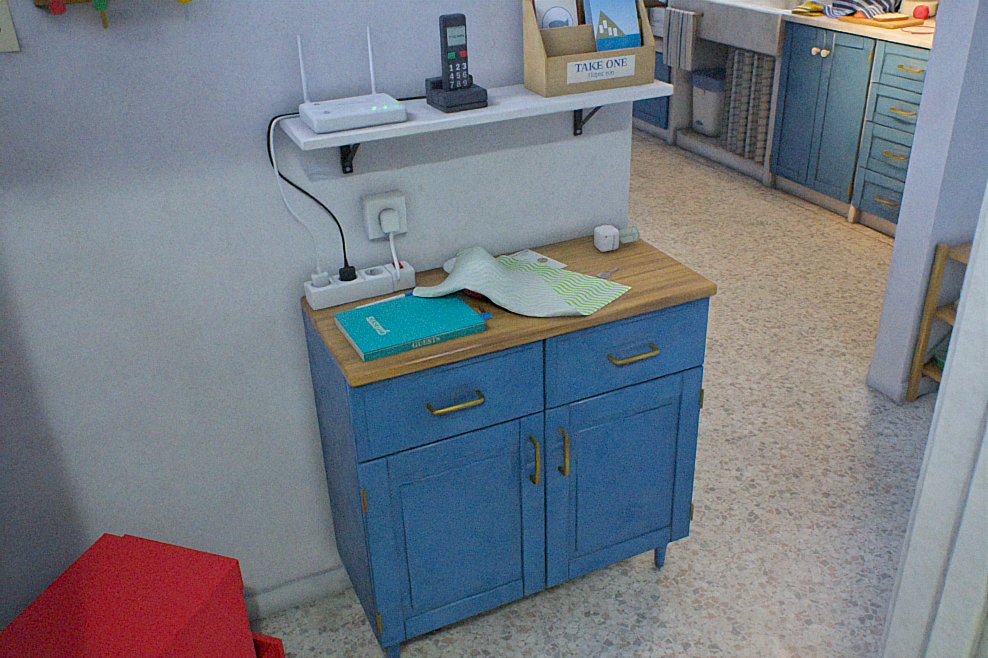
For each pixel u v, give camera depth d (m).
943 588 0.691
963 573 0.668
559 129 1.931
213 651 1.524
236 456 1.925
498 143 1.883
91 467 1.795
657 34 5.442
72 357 1.689
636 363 1.840
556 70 1.718
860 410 2.817
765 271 3.761
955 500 0.676
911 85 3.703
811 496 2.453
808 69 4.220
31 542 1.807
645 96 1.776
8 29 1.429
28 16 1.435
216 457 1.906
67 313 1.652
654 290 1.805
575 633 2.049
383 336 1.626
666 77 5.252
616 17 1.775
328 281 1.783
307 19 1.618
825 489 2.478
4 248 1.561
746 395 2.915
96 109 1.532
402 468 1.698
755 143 4.721
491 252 1.986
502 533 1.884
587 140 1.972
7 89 1.464
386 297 1.816
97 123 1.542
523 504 1.871
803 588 2.150
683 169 4.994
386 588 1.806
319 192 1.761
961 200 2.590
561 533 1.956
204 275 1.732
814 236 4.081
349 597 2.172
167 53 1.543
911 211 2.638
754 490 2.484
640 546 2.088
